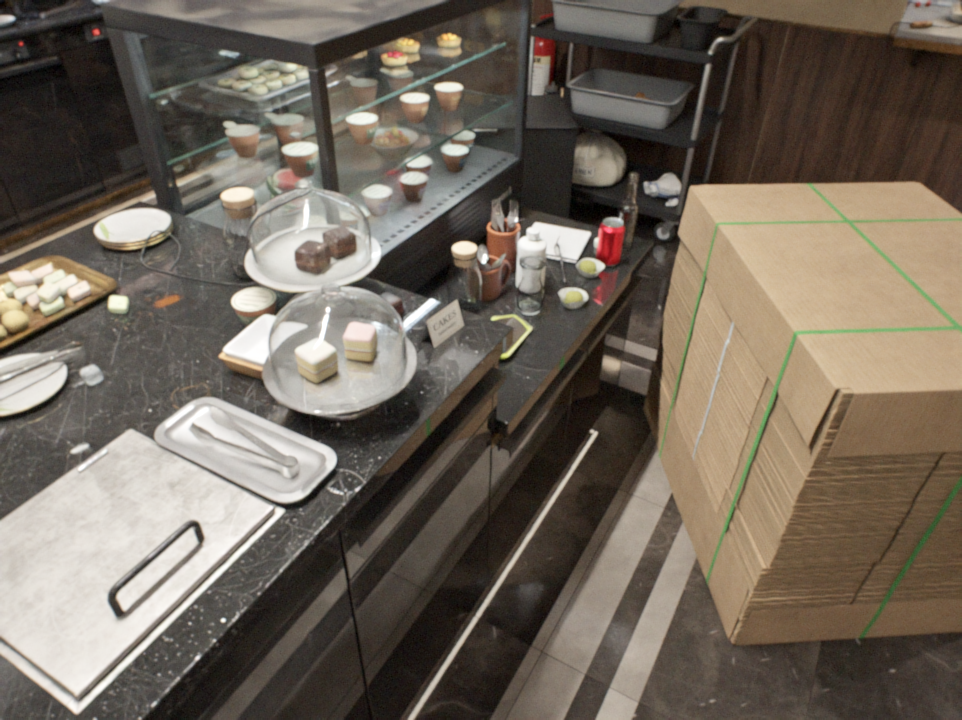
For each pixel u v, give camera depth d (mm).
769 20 3203
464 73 4184
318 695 1117
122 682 748
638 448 2308
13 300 1251
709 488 1873
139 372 1157
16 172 3167
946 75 2988
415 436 1066
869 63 3102
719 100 3497
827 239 1706
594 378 2047
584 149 3494
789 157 3475
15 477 972
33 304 1277
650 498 2140
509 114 3011
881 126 3208
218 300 1329
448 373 1169
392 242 1654
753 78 3367
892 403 1272
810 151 3413
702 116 3375
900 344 1369
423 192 1813
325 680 1122
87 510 910
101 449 1017
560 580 1905
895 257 1642
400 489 1075
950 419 1308
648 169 3749
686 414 2032
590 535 2026
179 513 909
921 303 1487
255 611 837
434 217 1760
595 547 1993
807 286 1533
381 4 1453
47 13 3120
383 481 1021
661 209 3373
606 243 1876
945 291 1527
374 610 1202
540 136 2900
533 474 1804
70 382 1133
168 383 1136
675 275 2085
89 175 3472
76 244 1489
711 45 3043
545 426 1759
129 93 1519
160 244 1495
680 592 1882
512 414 1448
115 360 1180
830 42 3133
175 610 812
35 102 3143
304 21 1325
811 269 1591
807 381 1355
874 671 1717
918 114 3112
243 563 868
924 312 1460
